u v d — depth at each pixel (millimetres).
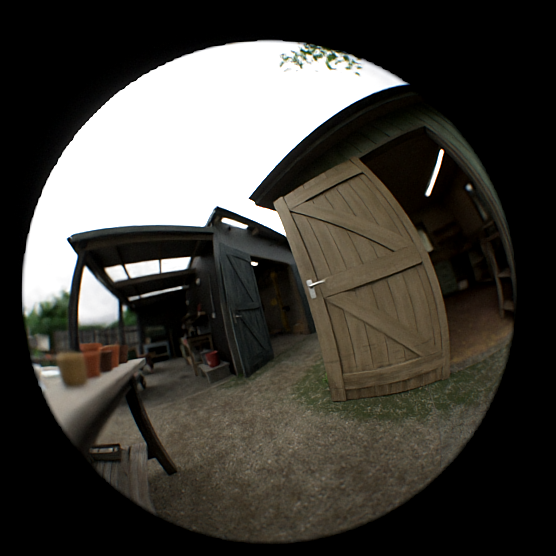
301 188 1036
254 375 1807
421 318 519
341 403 742
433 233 1656
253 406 1016
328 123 570
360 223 751
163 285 3653
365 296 756
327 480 211
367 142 611
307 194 985
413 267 560
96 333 2466
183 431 645
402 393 511
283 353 2631
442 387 290
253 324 2323
